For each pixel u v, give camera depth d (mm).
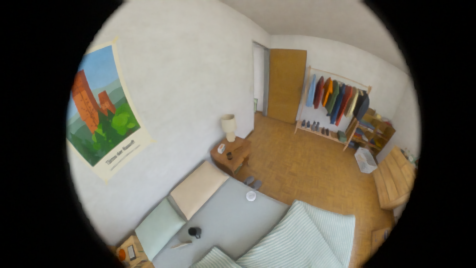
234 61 1110
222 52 890
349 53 877
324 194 1029
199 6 373
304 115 2412
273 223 605
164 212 561
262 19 922
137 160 487
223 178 953
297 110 2303
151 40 299
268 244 423
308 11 466
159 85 521
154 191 642
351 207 683
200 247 419
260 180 1371
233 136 1262
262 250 389
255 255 358
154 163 637
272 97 2540
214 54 821
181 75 646
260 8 624
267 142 2095
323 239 331
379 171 705
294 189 1217
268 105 2757
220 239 502
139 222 418
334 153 1626
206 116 1070
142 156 527
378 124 897
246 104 1762
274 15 759
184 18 372
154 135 603
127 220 300
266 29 1319
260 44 1456
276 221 615
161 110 607
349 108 1195
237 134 1822
